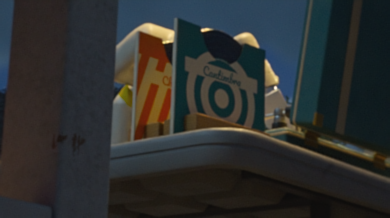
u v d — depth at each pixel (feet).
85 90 1.658
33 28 1.708
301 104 5.308
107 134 1.683
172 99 4.615
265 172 4.255
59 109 1.621
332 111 5.327
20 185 1.640
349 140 5.571
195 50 4.758
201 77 4.756
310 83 5.298
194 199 5.183
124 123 8.552
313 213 4.893
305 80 5.325
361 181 4.813
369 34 5.557
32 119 1.657
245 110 4.932
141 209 5.258
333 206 5.348
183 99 4.649
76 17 1.667
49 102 1.640
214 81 4.813
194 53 4.750
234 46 4.964
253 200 4.920
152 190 4.953
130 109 8.577
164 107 4.925
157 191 4.979
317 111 5.239
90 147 1.648
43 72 1.666
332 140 135.822
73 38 1.654
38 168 1.622
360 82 5.503
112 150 4.506
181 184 4.601
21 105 1.683
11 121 1.690
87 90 1.662
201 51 4.785
